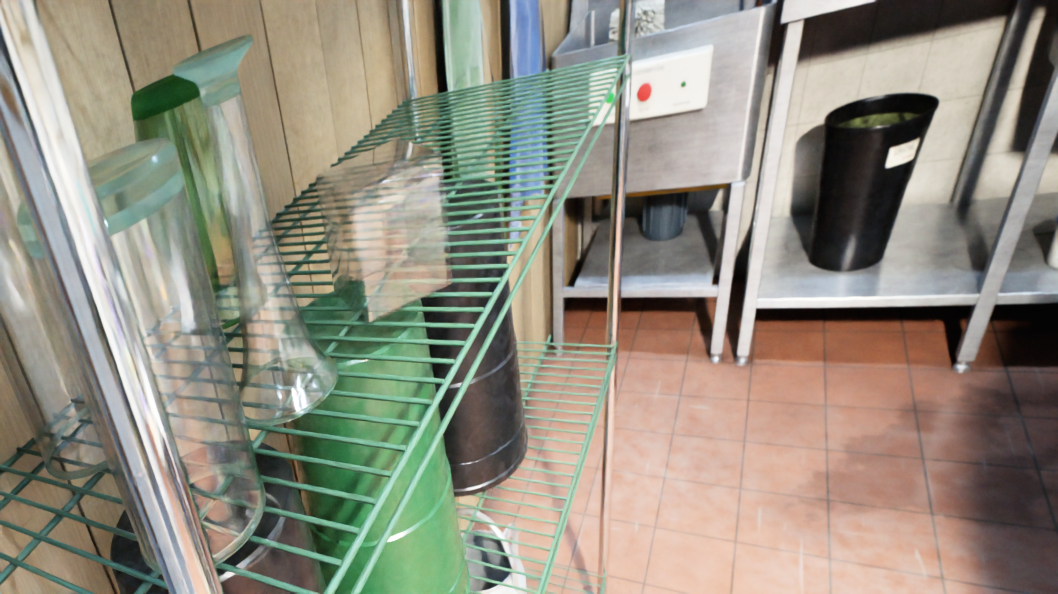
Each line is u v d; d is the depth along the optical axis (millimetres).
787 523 1706
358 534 413
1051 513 1528
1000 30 1959
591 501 1965
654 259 2379
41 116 195
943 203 2168
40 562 713
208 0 829
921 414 1837
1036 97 1984
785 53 1778
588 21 2447
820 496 1737
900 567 1533
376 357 564
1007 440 1700
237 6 875
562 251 2368
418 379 518
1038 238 1904
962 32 1997
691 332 2424
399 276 975
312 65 1037
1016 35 1912
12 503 675
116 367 232
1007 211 1710
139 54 748
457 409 1018
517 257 634
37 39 190
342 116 1133
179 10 792
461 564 902
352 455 756
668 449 2025
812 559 1611
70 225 208
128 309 231
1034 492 1577
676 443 2034
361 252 1245
